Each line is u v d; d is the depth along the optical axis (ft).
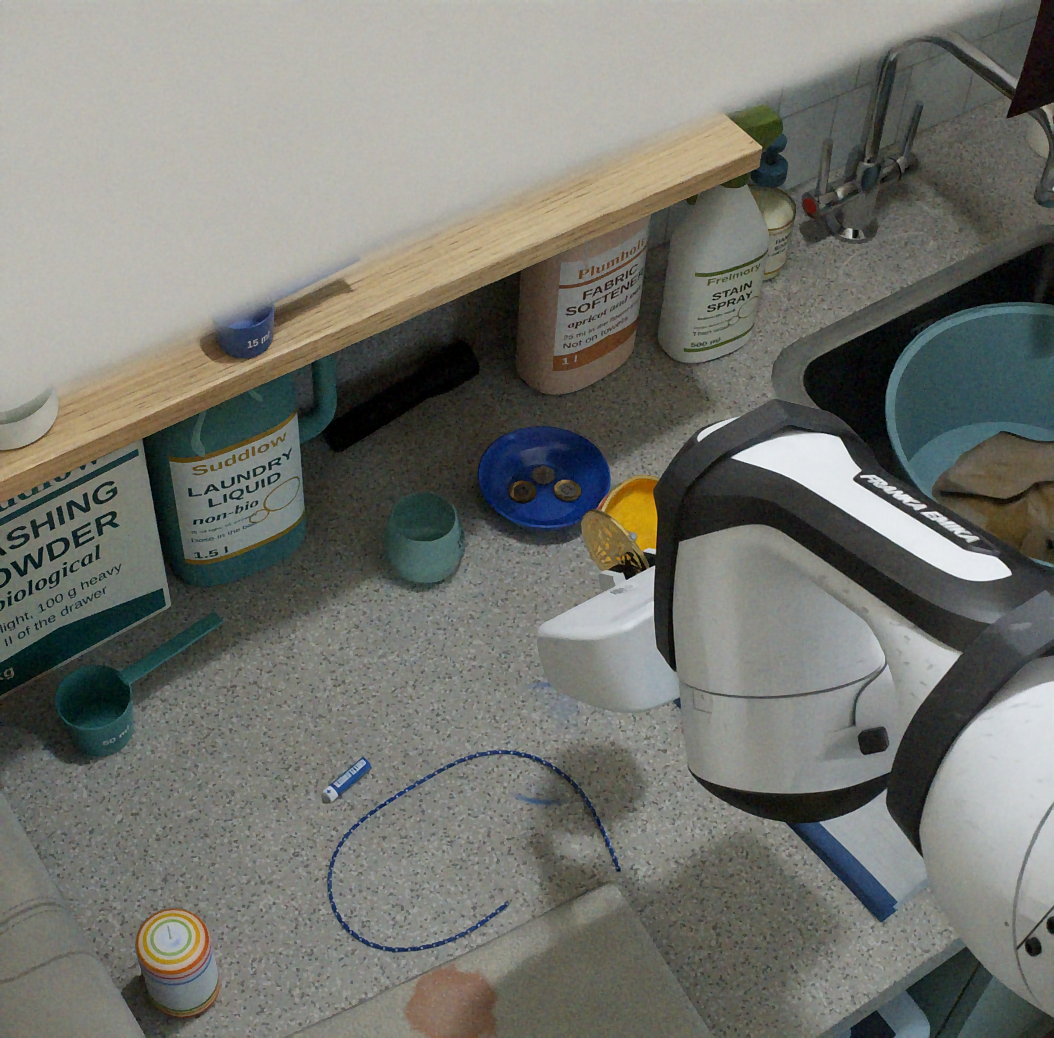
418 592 4.777
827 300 5.538
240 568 4.734
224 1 0.229
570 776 4.440
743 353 5.378
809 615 2.570
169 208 0.248
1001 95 6.228
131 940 4.110
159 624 4.679
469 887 4.237
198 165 0.246
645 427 5.176
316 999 4.039
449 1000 4.020
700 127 4.235
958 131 6.104
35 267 0.241
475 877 4.254
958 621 2.099
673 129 0.306
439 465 5.057
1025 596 2.108
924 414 5.733
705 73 0.296
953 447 5.826
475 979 4.057
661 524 2.654
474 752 4.473
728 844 4.333
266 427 4.398
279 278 0.273
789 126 5.621
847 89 5.665
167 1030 3.973
